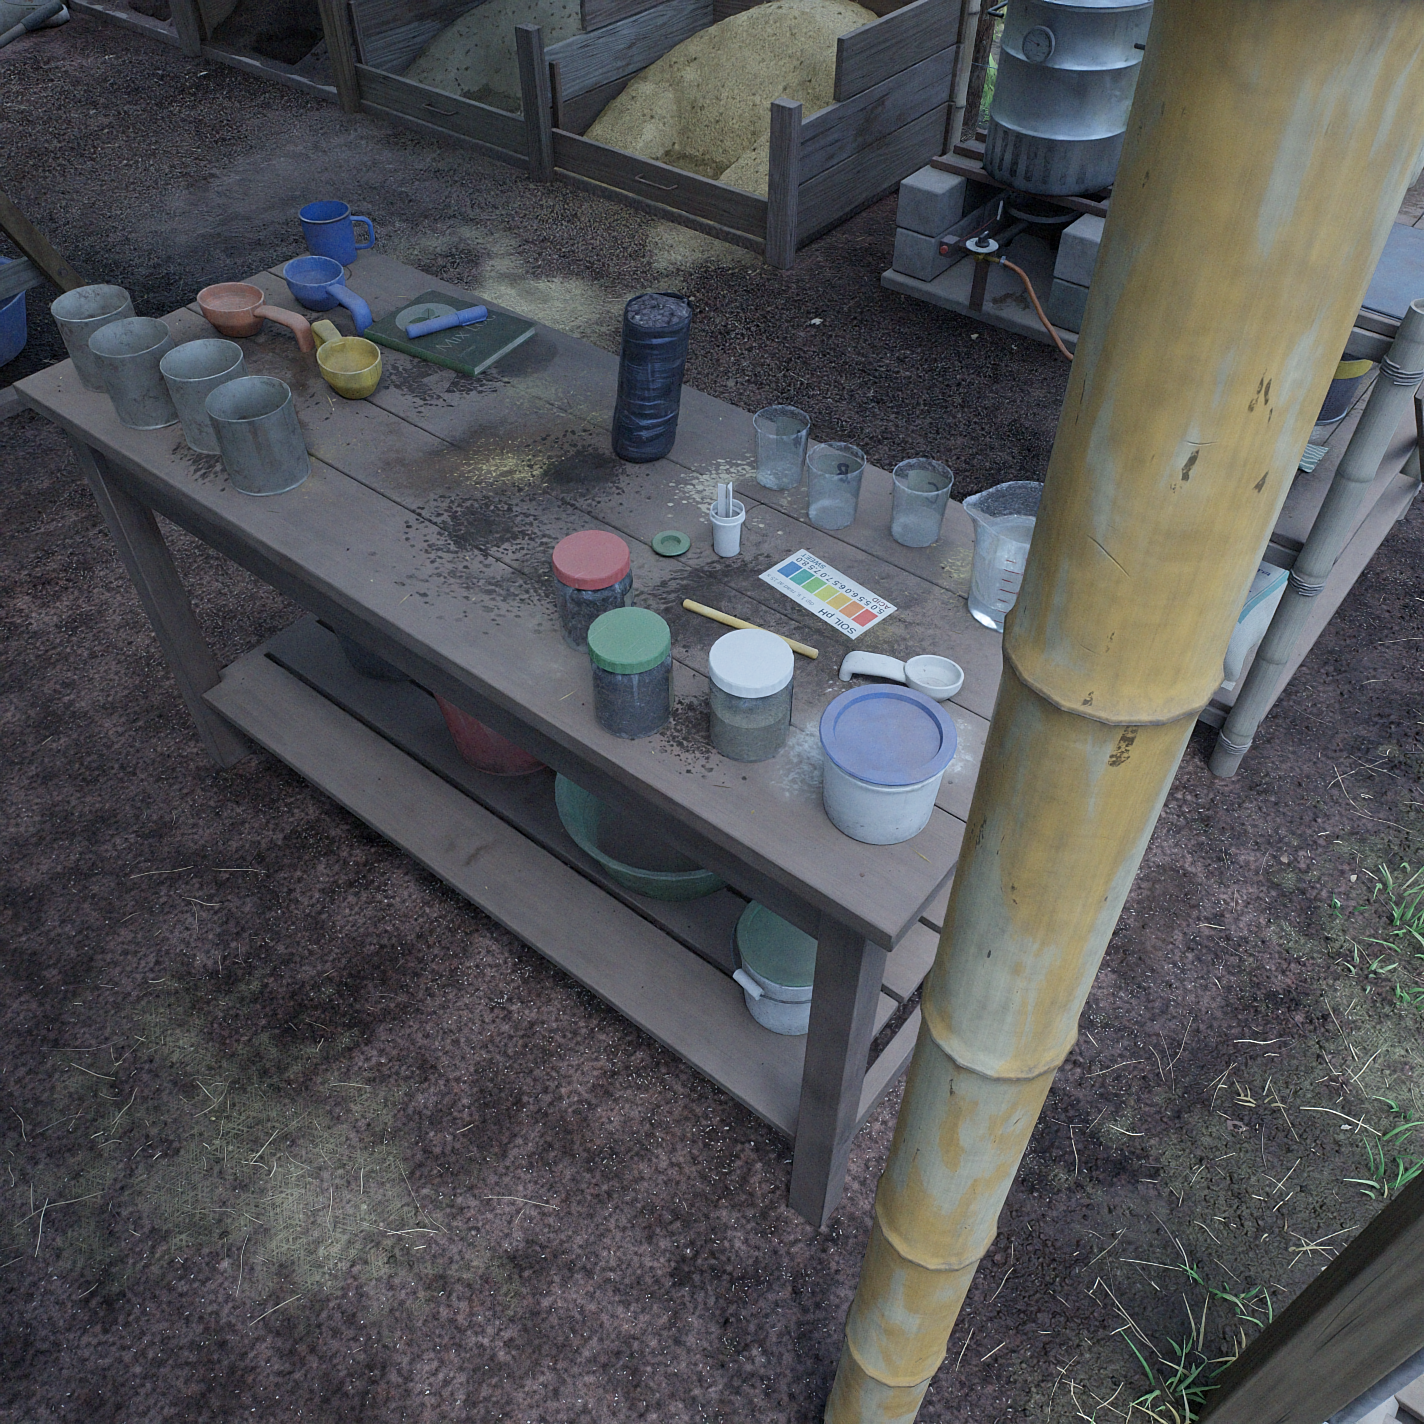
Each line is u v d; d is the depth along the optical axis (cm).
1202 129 34.8
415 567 145.9
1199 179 35.5
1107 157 323.1
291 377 175.8
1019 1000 65.3
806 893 114.8
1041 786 54.2
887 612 139.6
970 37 392.9
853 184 381.5
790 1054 166.7
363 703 213.9
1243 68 33.1
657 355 151.1
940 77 393.6
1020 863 58.1
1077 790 53.3
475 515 152.7
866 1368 114.2
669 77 414.3
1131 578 45.1
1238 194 35.1
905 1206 88.9
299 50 489.1
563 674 133.0
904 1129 84.0
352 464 160.8
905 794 110.4
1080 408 43.3
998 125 326.3
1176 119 35.2
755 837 117.2
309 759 204.8
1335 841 216.7
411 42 465.0
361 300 182.1
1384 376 169.3
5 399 312.9
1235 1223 170.2
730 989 173.8
